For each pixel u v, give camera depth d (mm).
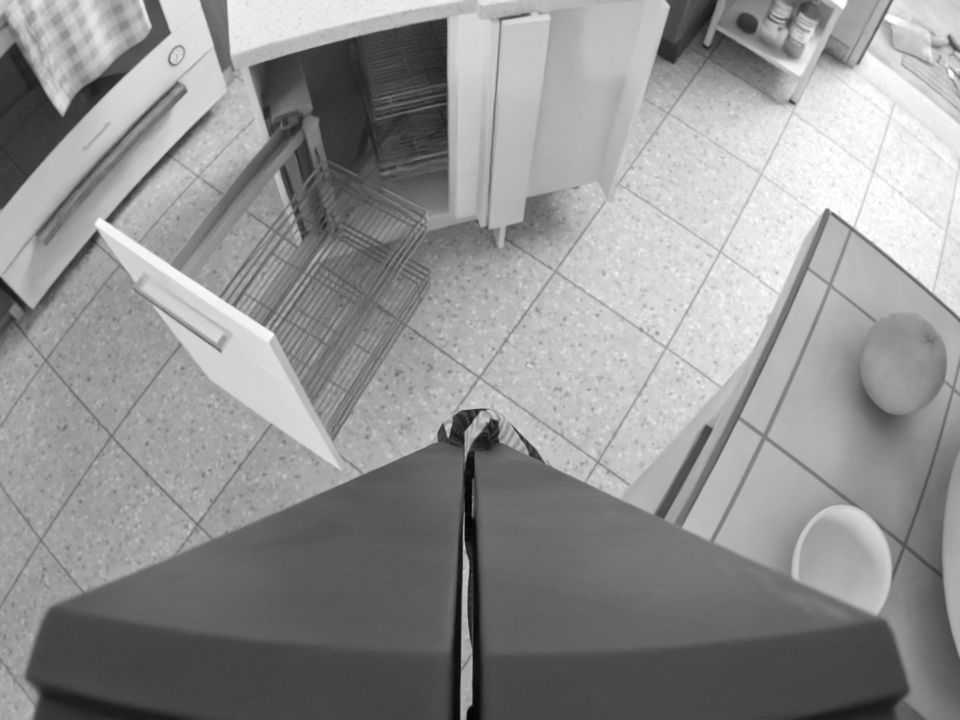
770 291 1571
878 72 1902
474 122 1231
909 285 525
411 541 56
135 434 1399
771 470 463
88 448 1382
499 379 1471
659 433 1439
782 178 1698
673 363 1496
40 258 1374
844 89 1854
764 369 491
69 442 1384
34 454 1369
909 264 1627
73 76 1109
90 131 1311
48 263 1408
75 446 1382
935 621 422
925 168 1764
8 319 1475
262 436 1410
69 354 1460
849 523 431
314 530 58
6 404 1408
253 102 1025
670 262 1586
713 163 1701
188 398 1433
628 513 67
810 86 1843
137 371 1451
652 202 1645
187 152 1670
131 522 1330
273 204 1612
